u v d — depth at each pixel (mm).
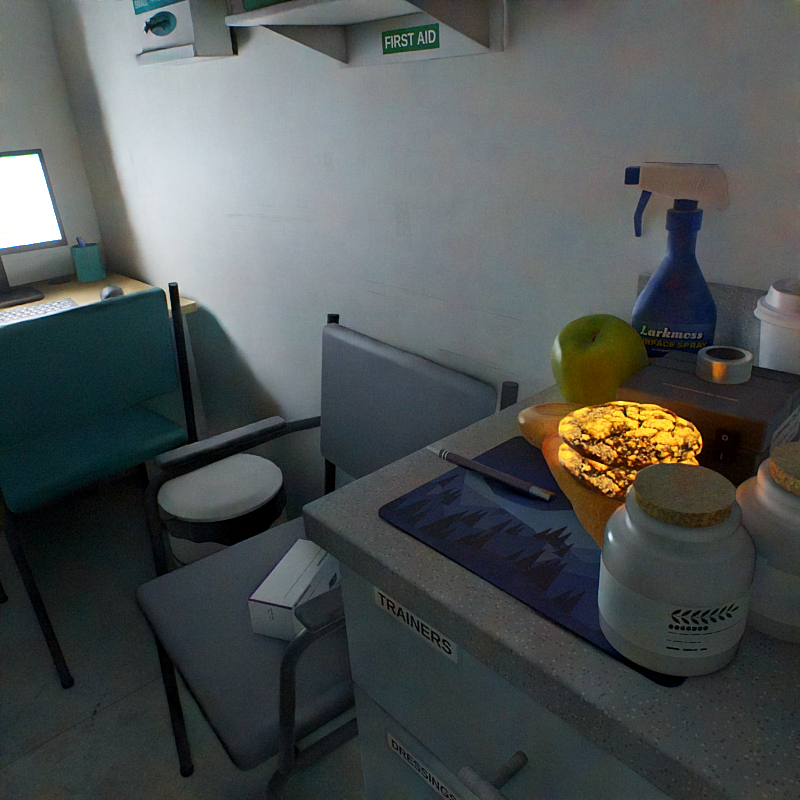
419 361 1032
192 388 1873
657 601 363
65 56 1966
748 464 530
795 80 653
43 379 1418
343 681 944
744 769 331
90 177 2118
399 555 499
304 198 1309
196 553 1471
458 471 597
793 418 564
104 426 1744
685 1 703
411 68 1007
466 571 477
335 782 1335
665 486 375
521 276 975
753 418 518
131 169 1868
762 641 404
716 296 756
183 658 1003
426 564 487
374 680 615
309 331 1446
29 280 2109
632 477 465
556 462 522
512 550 492
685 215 664
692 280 686
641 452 455
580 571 467
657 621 368
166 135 1653
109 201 2063
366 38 1048
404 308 1190
